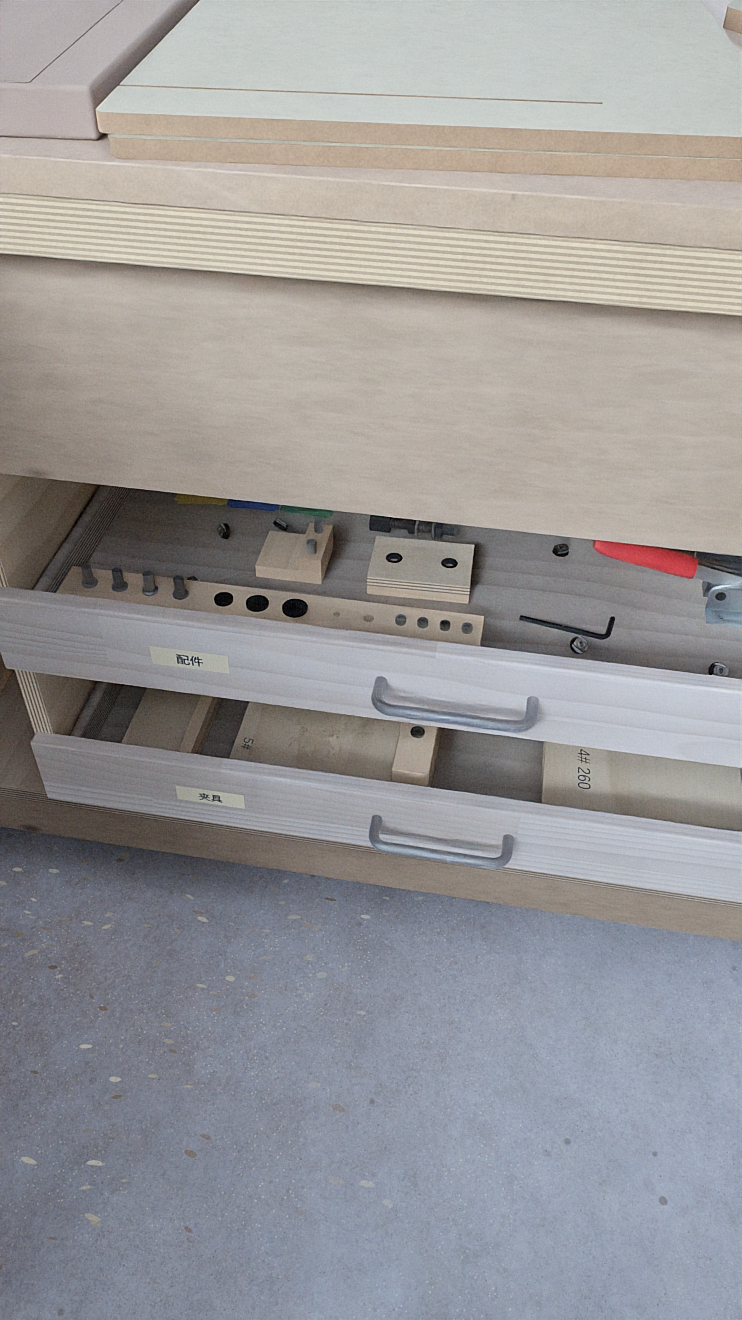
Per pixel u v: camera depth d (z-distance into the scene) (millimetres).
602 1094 880
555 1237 798
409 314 554
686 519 612
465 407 586
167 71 508
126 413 629
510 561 868
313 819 865
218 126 458
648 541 627
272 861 961
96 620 746
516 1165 836
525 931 996
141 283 569
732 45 561
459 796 825
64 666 786
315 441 619
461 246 463
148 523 902
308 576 839
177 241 484
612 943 987
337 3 626
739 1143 851
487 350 560
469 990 949
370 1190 821
